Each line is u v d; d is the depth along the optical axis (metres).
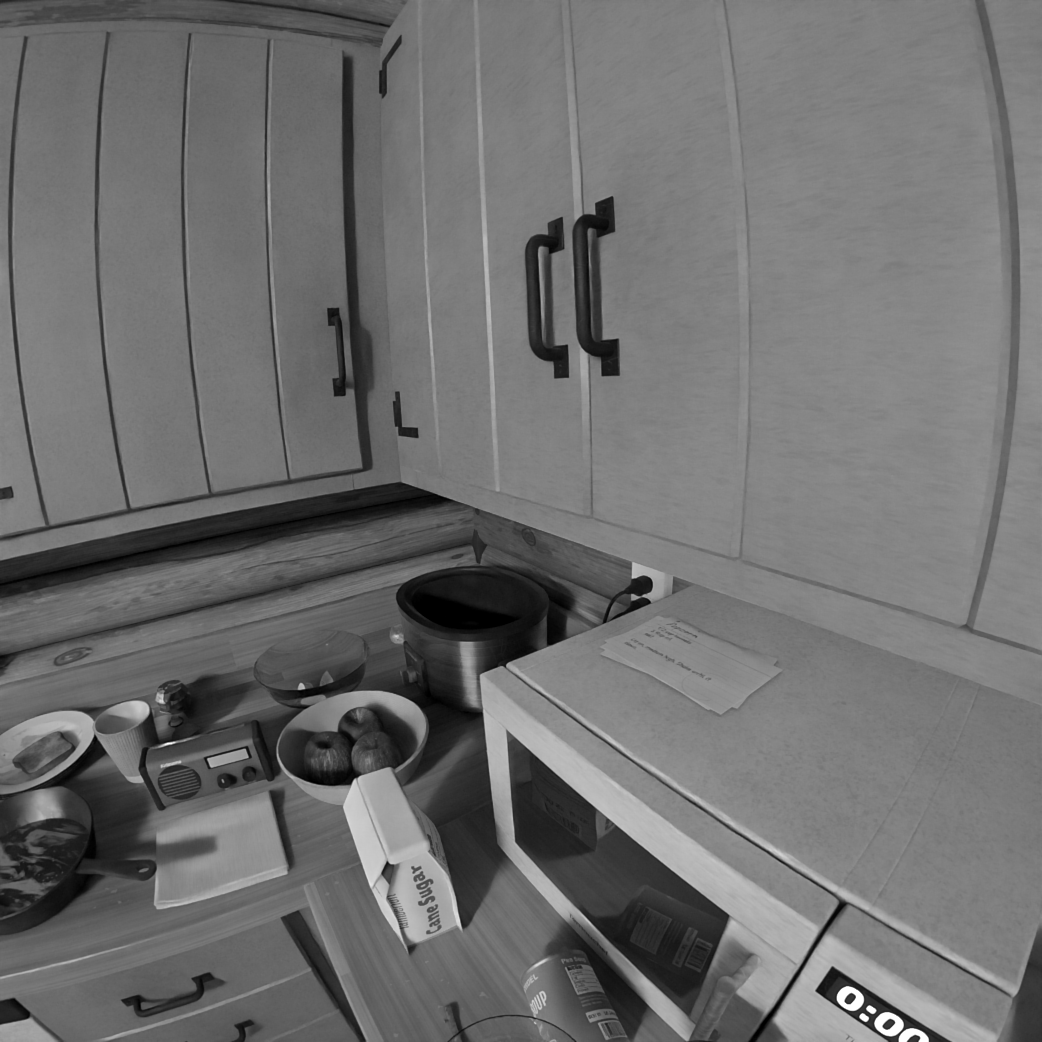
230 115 0.522
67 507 0.530
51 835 0.499
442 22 0.434
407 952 0.424
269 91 0.542
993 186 0.139
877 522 0.226
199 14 0.630
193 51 0.460
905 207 0.175
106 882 0.457
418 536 1.227
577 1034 0.301
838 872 0.234
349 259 0.700
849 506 0.238
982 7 0.107
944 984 0.151
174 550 0.918
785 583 0.301
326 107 0.593
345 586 1.149
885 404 0.210
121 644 0.864
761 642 0.510
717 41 0.217
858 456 0.228
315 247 0.649
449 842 0.585
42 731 0.706
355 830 0.445
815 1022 0.204
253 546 1.004
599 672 0.481
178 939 0.420
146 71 0.436
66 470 0.521
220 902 0.466
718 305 0.277
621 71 0.278
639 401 0.348
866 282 0.202
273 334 0.650
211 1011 0.476
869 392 0.216
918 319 0.186
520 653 0.828
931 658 0.226
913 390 0.197
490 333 0.492
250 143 0.551
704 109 0.242
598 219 0.321
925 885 0.208
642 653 0.503
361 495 1.126
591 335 0.341
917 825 0.252
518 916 0.477
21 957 0.321
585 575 0.978
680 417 0.321
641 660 0.490
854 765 0.317
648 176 0.290
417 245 0.584
